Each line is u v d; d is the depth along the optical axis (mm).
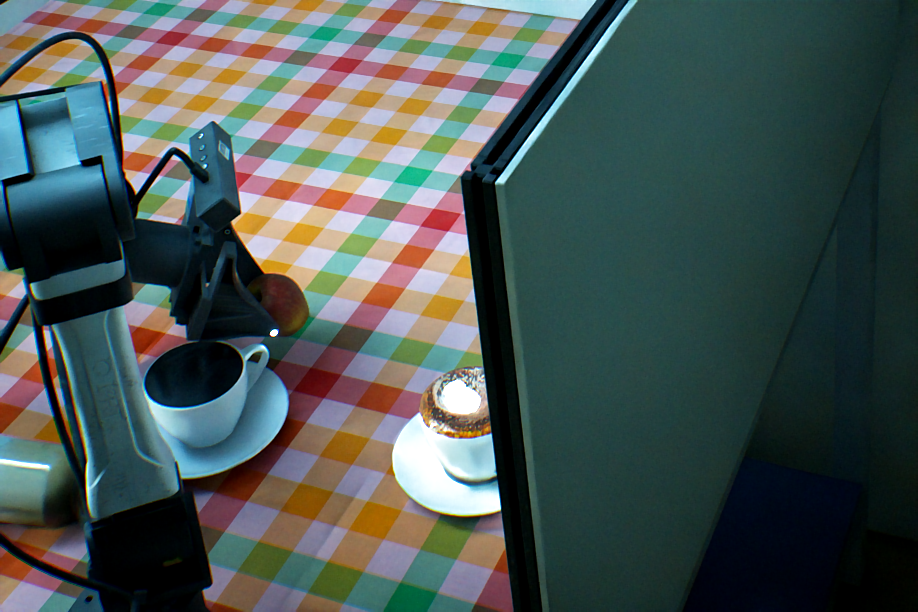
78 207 1087
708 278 1182
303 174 1796
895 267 2170
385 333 1536
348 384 1474
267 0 2193
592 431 960
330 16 2137
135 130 1908
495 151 810
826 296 2242
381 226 1695
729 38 1155
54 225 1082
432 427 1309
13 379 1514
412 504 1334
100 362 1114
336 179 1782
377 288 1600
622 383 1007
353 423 1427
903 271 2168
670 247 1074
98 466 1131
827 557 2093
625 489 1043
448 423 1307
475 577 1259
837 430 2175
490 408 862
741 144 1229
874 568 2360
